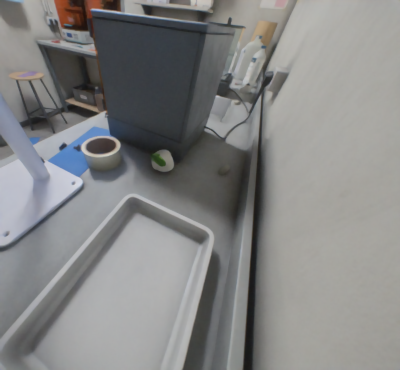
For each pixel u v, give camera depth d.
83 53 1.726
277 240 0.227
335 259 0.135
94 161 0.386
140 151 0.488
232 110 0.815
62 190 0.342
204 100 0.419
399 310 0.089
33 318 0.191
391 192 0.115
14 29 1.676
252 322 0.208
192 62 0.284
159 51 0.299
